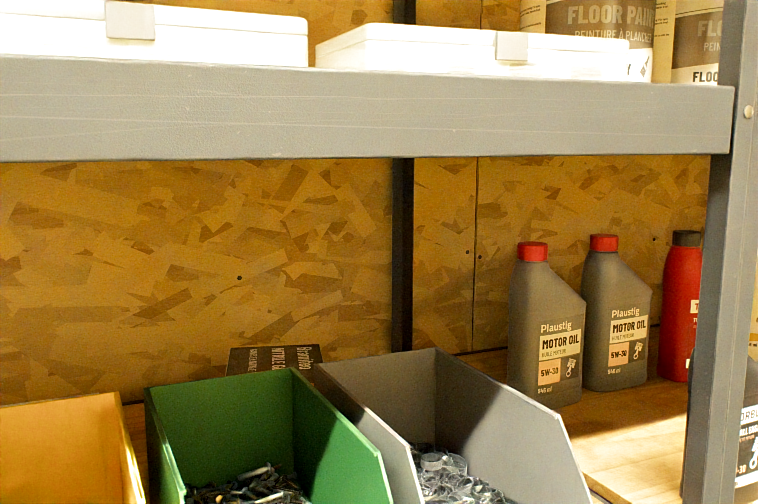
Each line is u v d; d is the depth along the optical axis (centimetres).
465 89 42.7
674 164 134.6
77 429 64.1
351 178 107.0
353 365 75.0
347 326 110.7
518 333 90.9
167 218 96.5
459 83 42.4
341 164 106.0
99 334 95.1
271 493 66.4
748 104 52.6
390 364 77.0
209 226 99.1
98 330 95.0
